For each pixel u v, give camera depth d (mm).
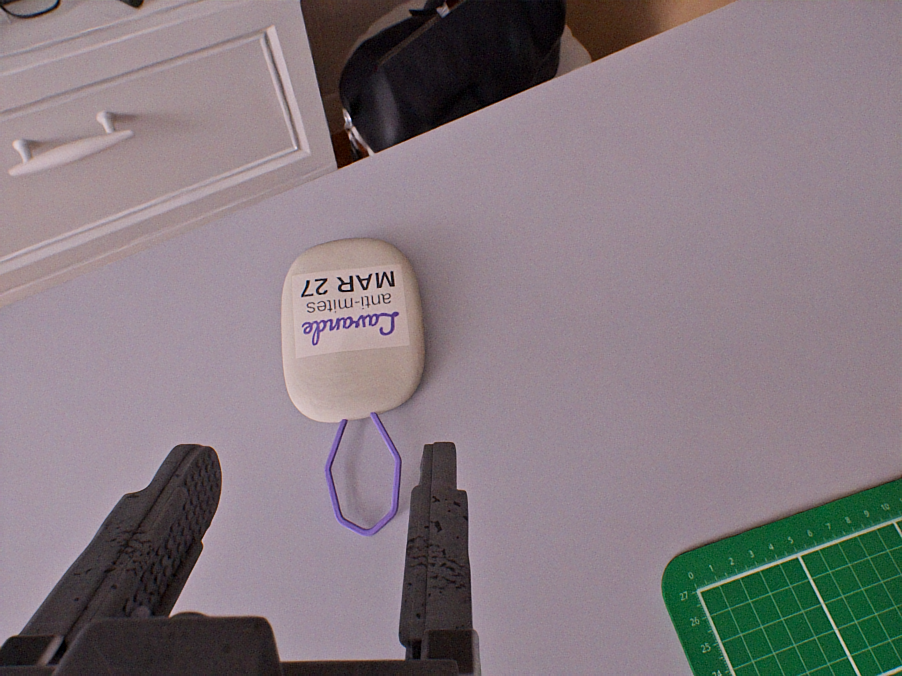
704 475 255
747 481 255
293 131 771
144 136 664
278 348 267
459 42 680
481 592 232
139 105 627
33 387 254
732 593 235
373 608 227
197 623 91
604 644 227
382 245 272
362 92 712
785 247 305
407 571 137
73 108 593
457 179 310
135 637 89
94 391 254
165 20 562
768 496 253
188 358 263
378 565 233
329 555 234
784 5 378
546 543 240
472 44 683
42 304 269
